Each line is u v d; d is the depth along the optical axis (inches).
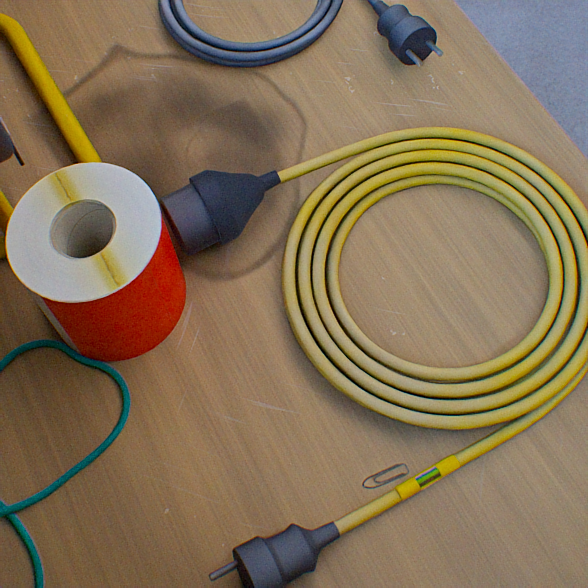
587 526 22.44
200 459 23.88
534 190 26.33
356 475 23.41
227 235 25.72
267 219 27.24
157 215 22.78
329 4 30.51
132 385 24.99
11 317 26.23
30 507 23.56
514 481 23.08
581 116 70.54
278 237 26.92
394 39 28.87
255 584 20.97
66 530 23.22
